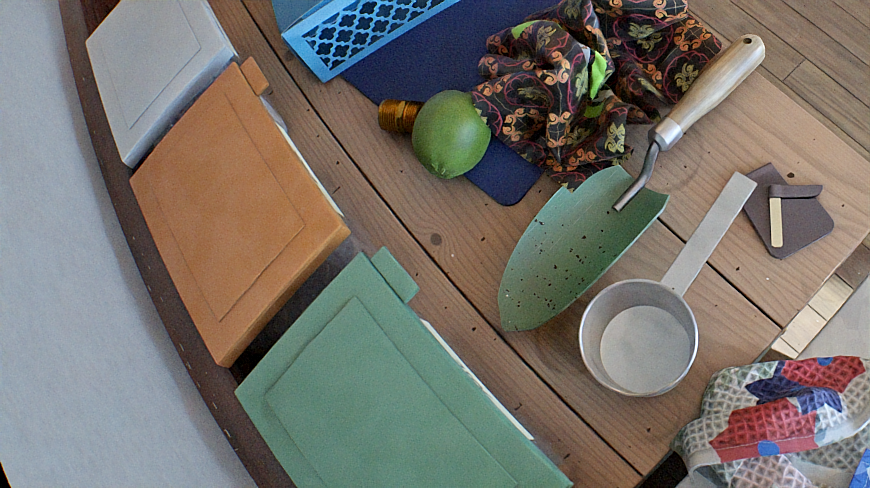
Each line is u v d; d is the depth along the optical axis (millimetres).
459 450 322
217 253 350
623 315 506
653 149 528
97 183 381
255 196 366
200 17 417
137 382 281
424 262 514
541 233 509
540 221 509
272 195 367
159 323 356
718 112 573
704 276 522
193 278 344
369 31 556
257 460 337
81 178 356
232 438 339
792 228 534
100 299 294
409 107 530
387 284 355
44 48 385
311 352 334
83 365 235
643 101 524
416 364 338
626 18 538
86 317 266
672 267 464
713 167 555
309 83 569
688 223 537
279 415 318
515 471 322
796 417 448
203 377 352
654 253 527
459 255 518
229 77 398
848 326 512
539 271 501
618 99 522
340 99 564
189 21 416
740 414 452
